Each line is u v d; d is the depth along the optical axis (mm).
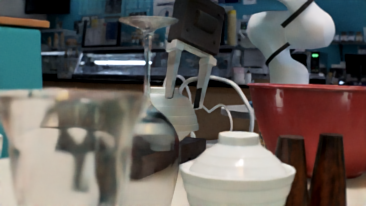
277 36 1380
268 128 804
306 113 736
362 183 760
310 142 750
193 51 772
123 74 6337
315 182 604
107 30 6735
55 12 9929
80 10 9847
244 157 486
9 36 1505
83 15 9839
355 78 6742
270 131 802
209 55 785
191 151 948
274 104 771
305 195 573
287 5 1330
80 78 6701
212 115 5437
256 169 478
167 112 801
